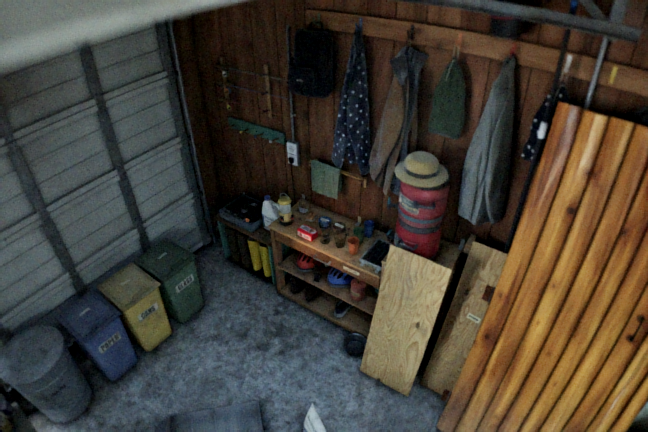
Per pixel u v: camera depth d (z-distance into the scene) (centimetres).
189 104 318.7
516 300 196.1
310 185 307.1
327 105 259.5
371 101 238.9
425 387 265.6
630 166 153.0
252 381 271.6
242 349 292.7
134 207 301.7
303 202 306.3
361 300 285.7
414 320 241.2
